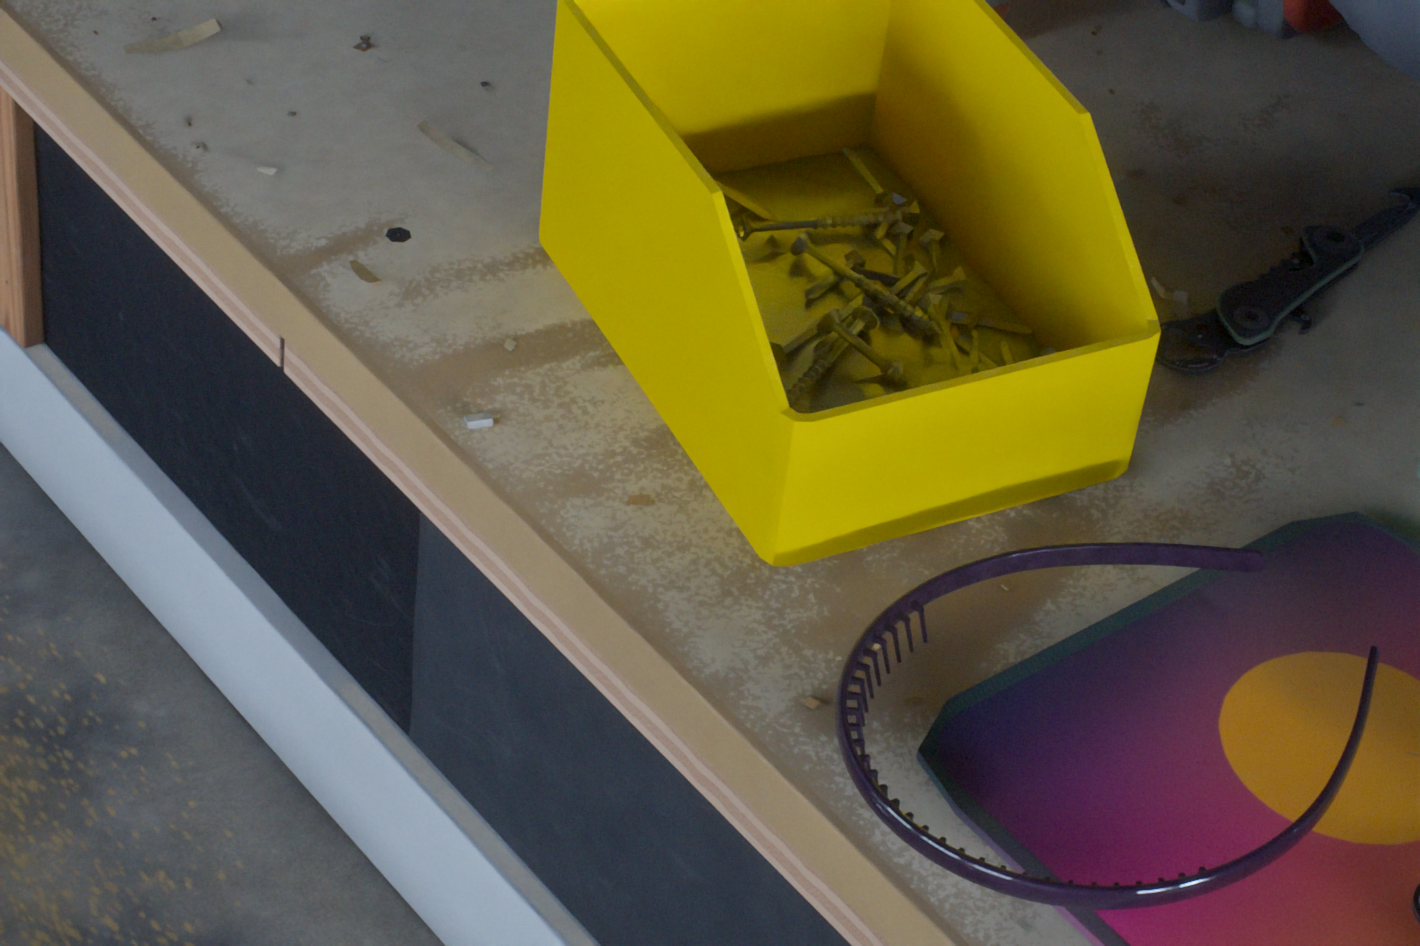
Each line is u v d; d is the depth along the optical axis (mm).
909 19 916
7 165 2064
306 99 961
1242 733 793
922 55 914
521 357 881
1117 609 828
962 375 872
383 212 924
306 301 890
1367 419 896
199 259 941
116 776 2026
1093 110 997
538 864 1847
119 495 2105
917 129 926
